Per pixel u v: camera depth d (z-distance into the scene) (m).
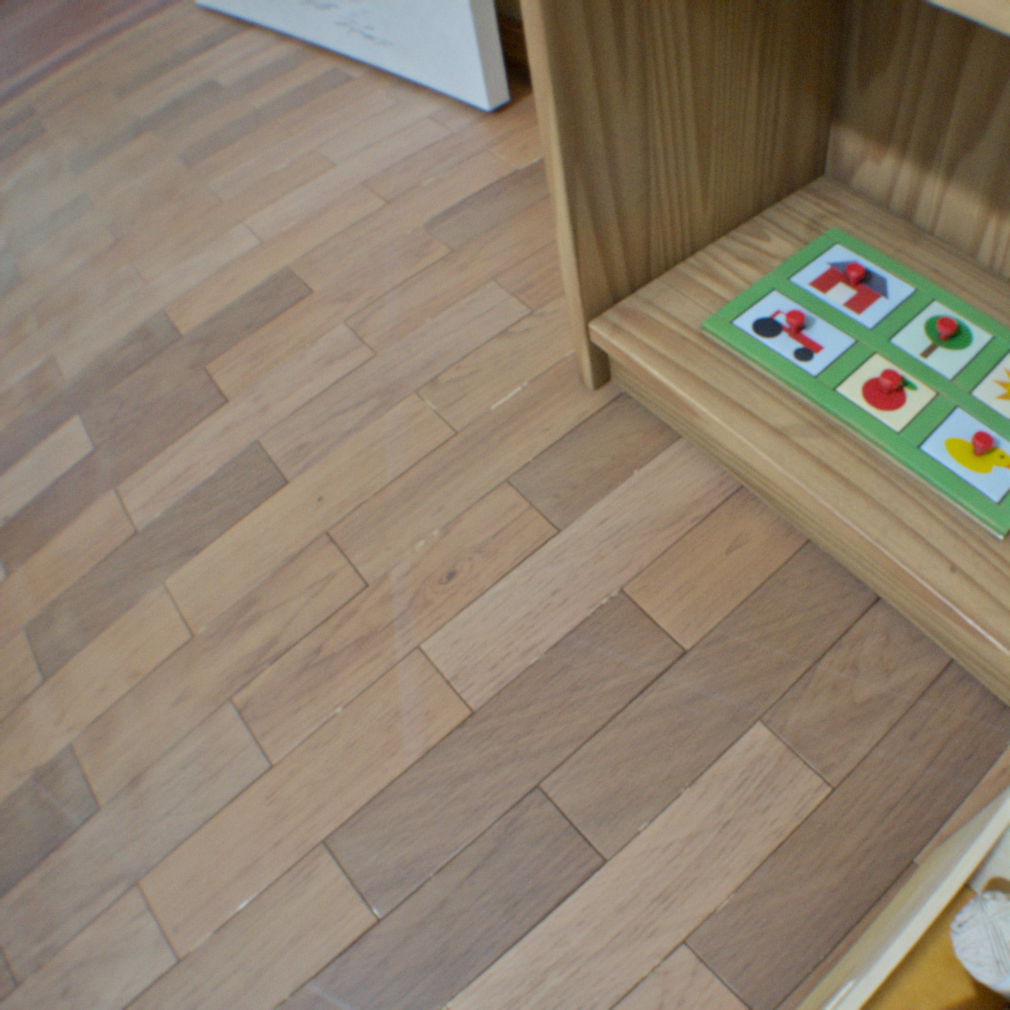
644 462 0.687
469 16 0.864
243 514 0.678
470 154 0.944
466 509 0.671
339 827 0.539
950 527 0.550
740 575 0.630
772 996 0.476
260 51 1.188
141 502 0.692
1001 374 0.606
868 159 0.711
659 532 0.652
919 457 0.568
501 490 0.678
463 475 0.688
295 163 0.969
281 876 0.520
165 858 0.525
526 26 0.455
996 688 0.564
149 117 1.105
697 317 0.660
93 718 0.582
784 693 0.581
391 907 0.510
